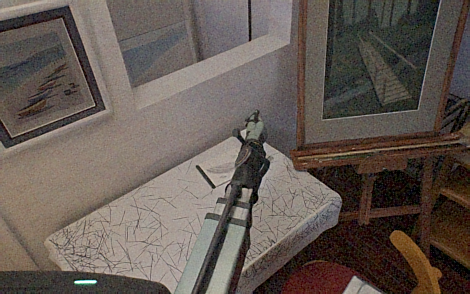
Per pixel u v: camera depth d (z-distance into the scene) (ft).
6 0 3.085
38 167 3.967
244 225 2.438
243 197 2.683
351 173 8.247
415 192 7.768
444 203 6.799
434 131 5.014
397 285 6.254
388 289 6.204
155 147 4.879
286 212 4.321
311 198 4.470
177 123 4.919
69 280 0.701
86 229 4.263
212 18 7.373
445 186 5.632
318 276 4.632
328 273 4.670
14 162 3.780
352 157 4.773
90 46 3.586
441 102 4.819
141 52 7.224
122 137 4.456
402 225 7.151
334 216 4.595
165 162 5.140
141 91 4.710
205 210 4.390
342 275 4.646
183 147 5.224
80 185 4.420
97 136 4.229
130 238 4.137
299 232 4.202
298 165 4.690
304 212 4.303
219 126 5.501
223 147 5.260
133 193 4.639
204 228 2.447
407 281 6.303
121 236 4.164
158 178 4.830
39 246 4.494
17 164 3.810
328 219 4.532
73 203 4.488
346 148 4.955
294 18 5.394
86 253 4.021
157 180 4.801
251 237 4.075
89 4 3.484
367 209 5.631
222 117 5.444
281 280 6.367
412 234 6.444
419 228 6.006
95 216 4.388
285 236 4.073
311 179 4.712
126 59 7.088
